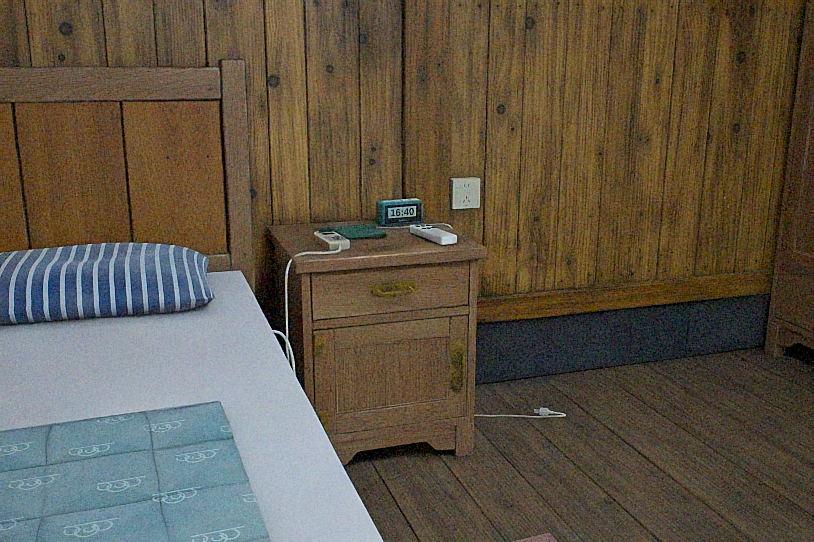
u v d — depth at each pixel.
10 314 1.642
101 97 1.952
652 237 2.653
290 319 2.057
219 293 1.898
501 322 2.549
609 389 2.539
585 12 2.384
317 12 2.141
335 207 2.286
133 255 1.818
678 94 2.551
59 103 1.937
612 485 1.971
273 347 1.575
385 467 2.053
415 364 2.005
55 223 1.999
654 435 2.231
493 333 2.550
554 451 2.140
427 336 1.993
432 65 2.252
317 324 1.894
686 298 2.728
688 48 2.523
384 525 1.799
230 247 2.138
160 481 1.014
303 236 2.076
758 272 2.805
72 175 1.985
